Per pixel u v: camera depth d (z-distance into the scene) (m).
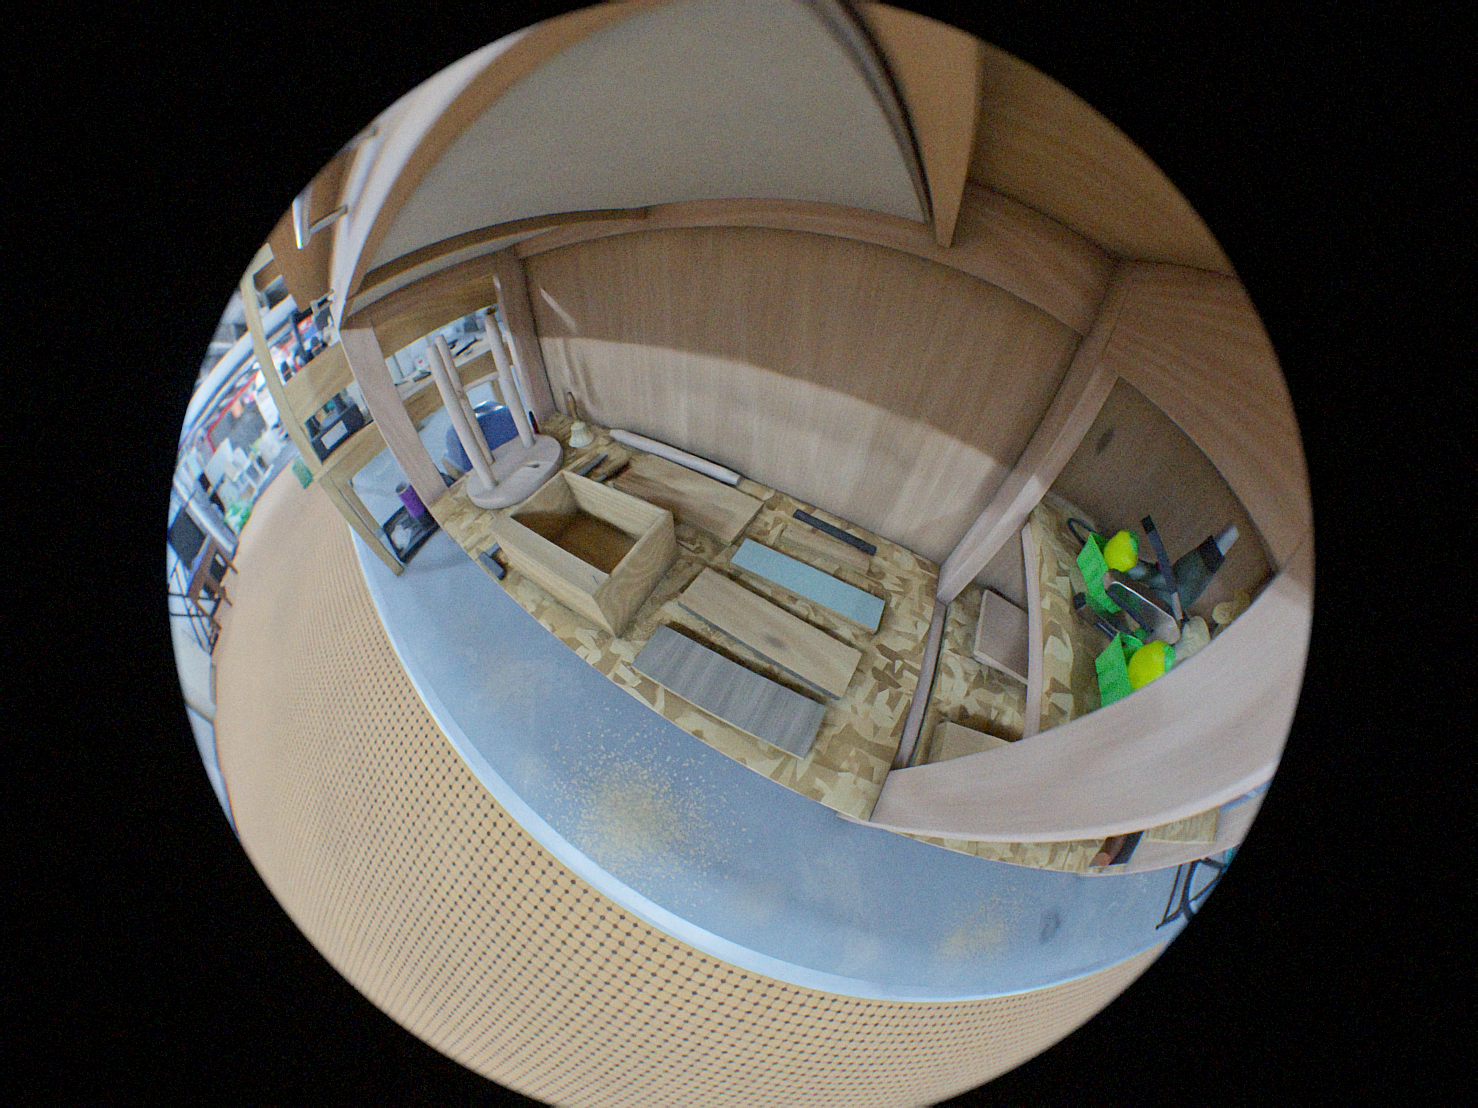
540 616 0.547
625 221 0.416
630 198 0.263
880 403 0.521
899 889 0.401
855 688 0.508
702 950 0.326
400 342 0.459
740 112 0.059
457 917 0.249
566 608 0.562
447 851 0.345
